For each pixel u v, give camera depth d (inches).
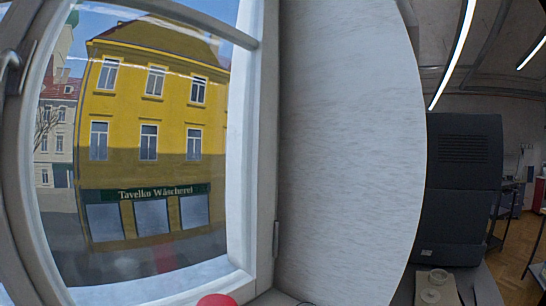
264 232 14.17
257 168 13.59
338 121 12.90
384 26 9.51
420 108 8.51
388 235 9.70
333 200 13.01
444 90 104.71
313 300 13.19
